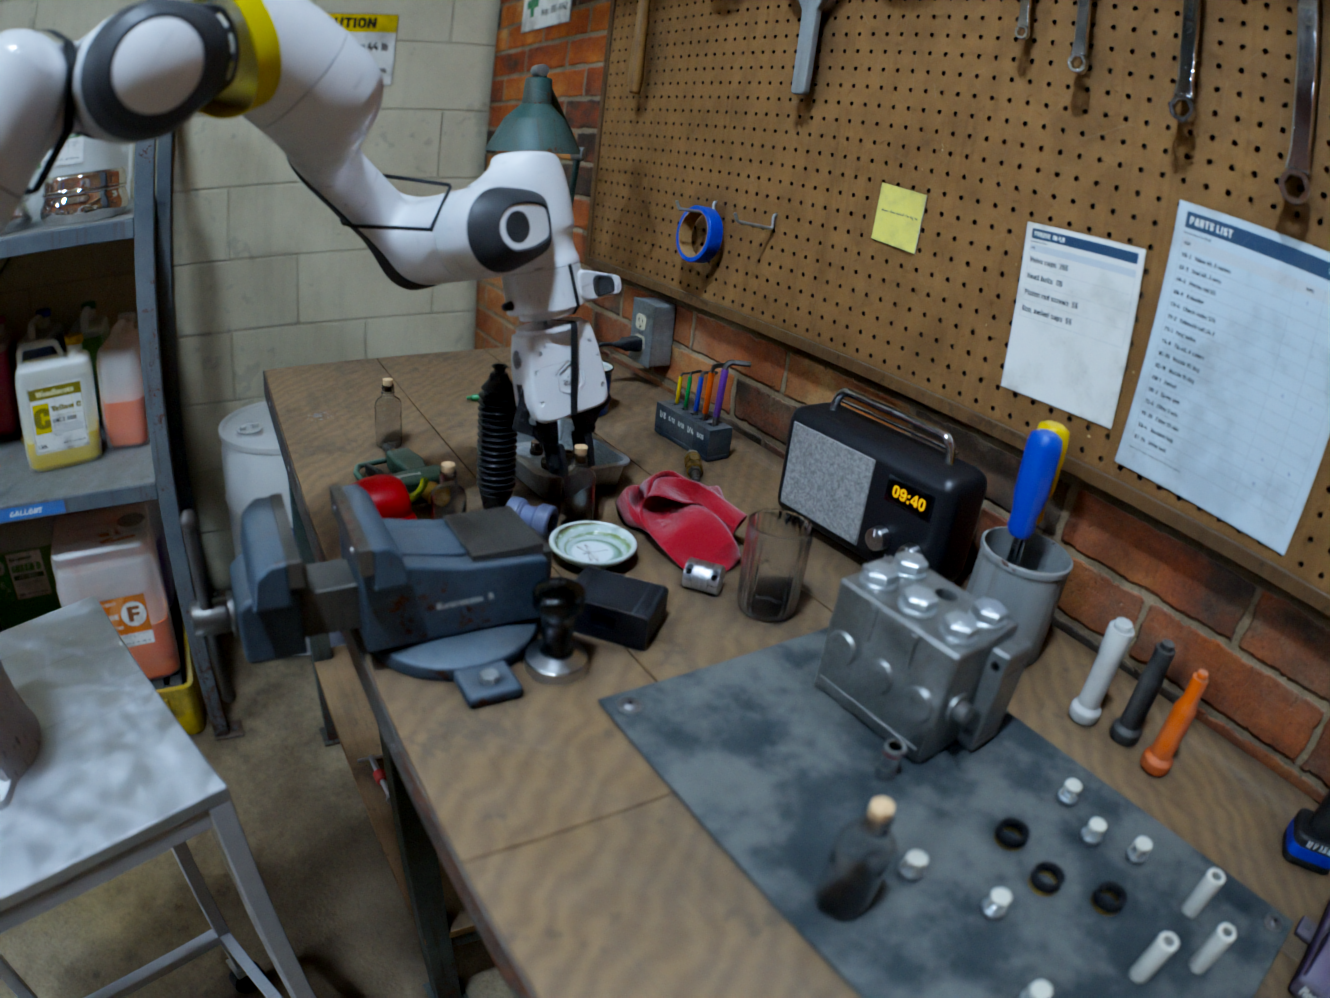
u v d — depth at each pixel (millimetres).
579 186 1670
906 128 887
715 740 621
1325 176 462
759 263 1166
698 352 1380
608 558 869
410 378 1402
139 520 1529
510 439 901
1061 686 722
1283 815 521
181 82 392
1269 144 503
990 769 601
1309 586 534
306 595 610
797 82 981
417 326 2247
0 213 376
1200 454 631
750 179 1151
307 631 622
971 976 409
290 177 1861
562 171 800
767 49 1062
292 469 1007
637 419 1313
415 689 641
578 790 559
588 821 532
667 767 587
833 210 1017
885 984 407
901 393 965
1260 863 471
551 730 618
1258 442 574
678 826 536
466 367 1493
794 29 1006
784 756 609
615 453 1067
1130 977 389
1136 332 678
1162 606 708
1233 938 362
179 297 1819
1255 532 585
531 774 569
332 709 1482
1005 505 883
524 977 403
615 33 1410
